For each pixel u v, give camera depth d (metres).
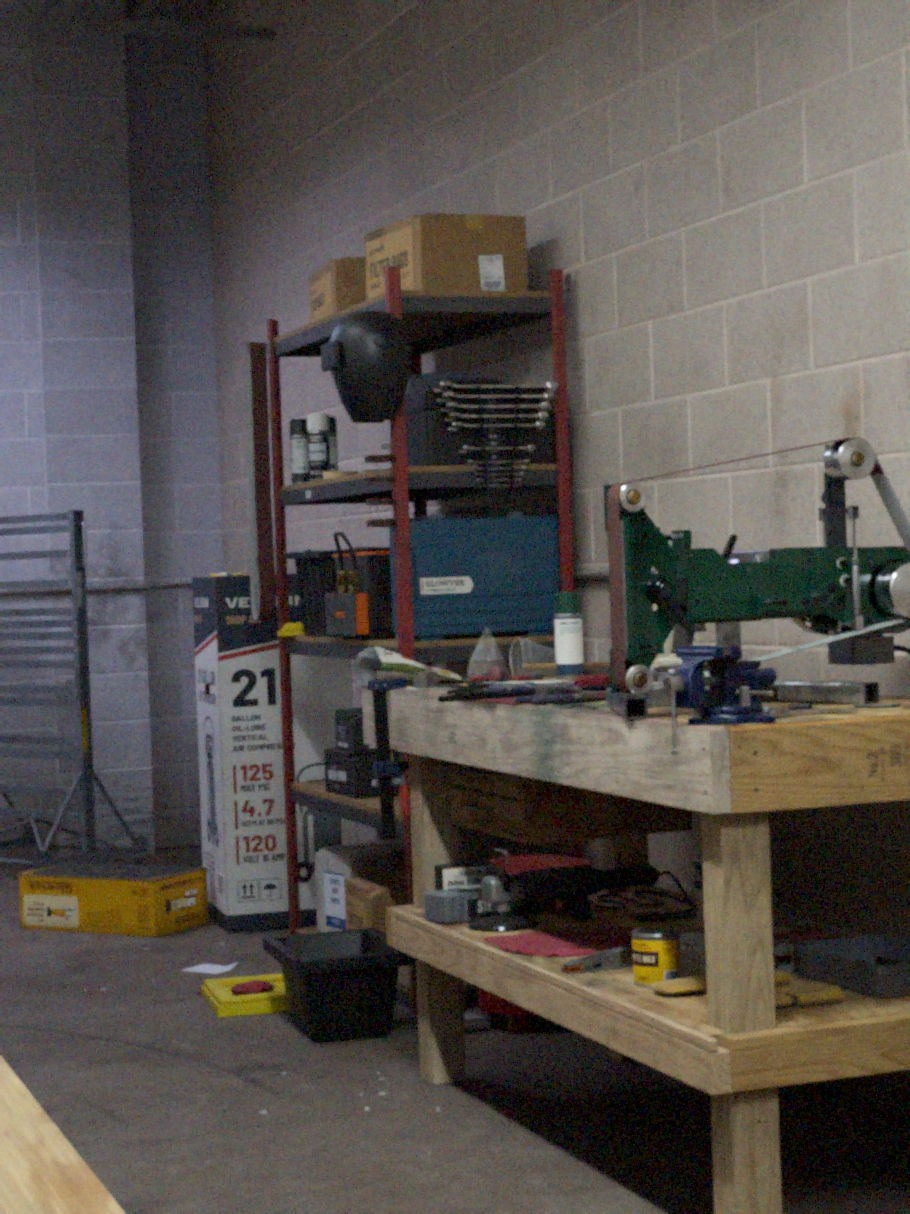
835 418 4.763
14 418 9.265
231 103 9.347
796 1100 4.790
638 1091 4.923
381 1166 4.379
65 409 9.334
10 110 9.258
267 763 7.330
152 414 9.671
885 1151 4.357
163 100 9.685
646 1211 4.012
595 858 6.063
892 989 3.863
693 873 5.497
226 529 9.713
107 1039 5.685
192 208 9.734
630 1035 3.866
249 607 7.310
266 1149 4.540
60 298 9.326
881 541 4.606
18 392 9.270
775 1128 3.665
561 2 6.053
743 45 5.086
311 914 7.373
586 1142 4.505
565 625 5.215
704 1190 4.132
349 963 5.508
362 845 6.934
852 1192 4.085
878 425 4.598
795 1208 3.998
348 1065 5.286
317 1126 4.714
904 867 4.572
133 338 9.436
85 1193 1.010
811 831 4.933
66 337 9.336
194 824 9.738
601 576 5.872
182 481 9.717
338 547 6.342
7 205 9.254
